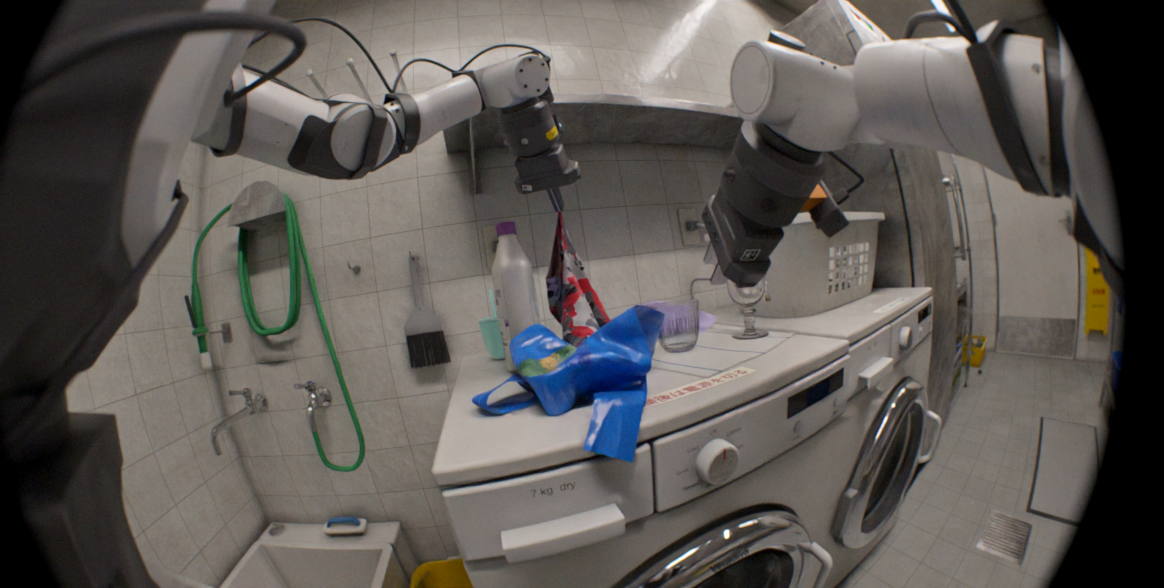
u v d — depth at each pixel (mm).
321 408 795
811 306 595
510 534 273
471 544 272
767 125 214
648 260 996
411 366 824
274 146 249
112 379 292
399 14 809
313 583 640
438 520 868
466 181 879
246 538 590
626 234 980
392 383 843
